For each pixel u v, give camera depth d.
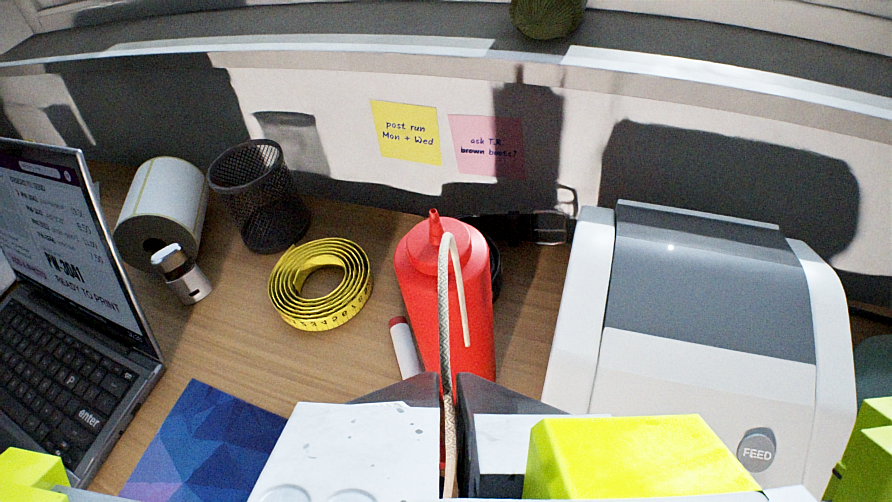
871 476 0.054
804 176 0.364
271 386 0.398
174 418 0.383
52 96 0.689
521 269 0.454
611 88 0.350
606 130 0.410
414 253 0.255
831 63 0.330
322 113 0.516
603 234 0.292
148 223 0.444
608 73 0.341
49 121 0.758
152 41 0.523
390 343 0.415
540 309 0.422
